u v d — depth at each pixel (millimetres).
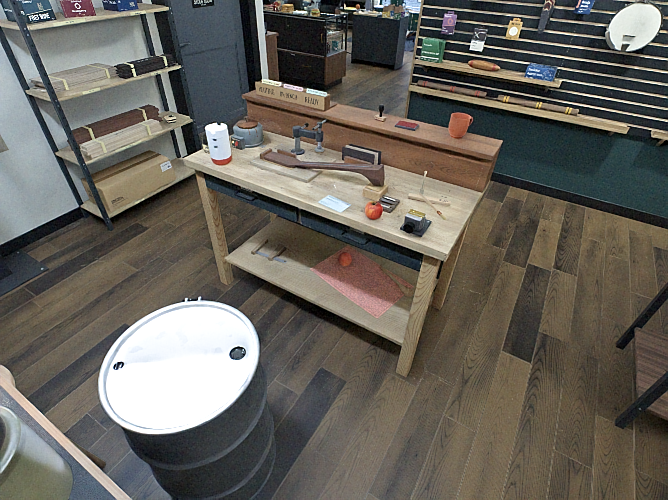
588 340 2131
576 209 3200
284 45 5497
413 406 1806
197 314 1300
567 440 1694
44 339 2052
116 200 2798
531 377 1941
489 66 2936
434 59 3120
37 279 2407
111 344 2038
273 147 1935
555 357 2038
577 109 2819
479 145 1600
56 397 1796
